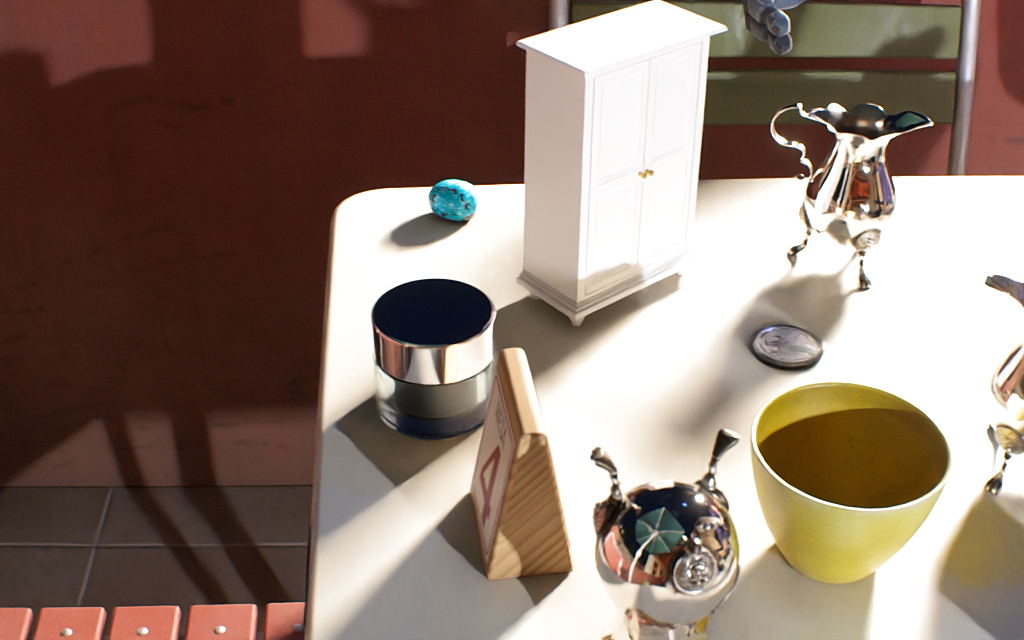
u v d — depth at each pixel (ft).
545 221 2.702
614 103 2.534
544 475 2.037
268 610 3.390
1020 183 3.343
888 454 2.214
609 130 2.558
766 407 2.157
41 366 5.598
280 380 5.706
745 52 4.456
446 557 2.189
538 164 2.652
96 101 4.934
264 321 5.534
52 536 5.703
